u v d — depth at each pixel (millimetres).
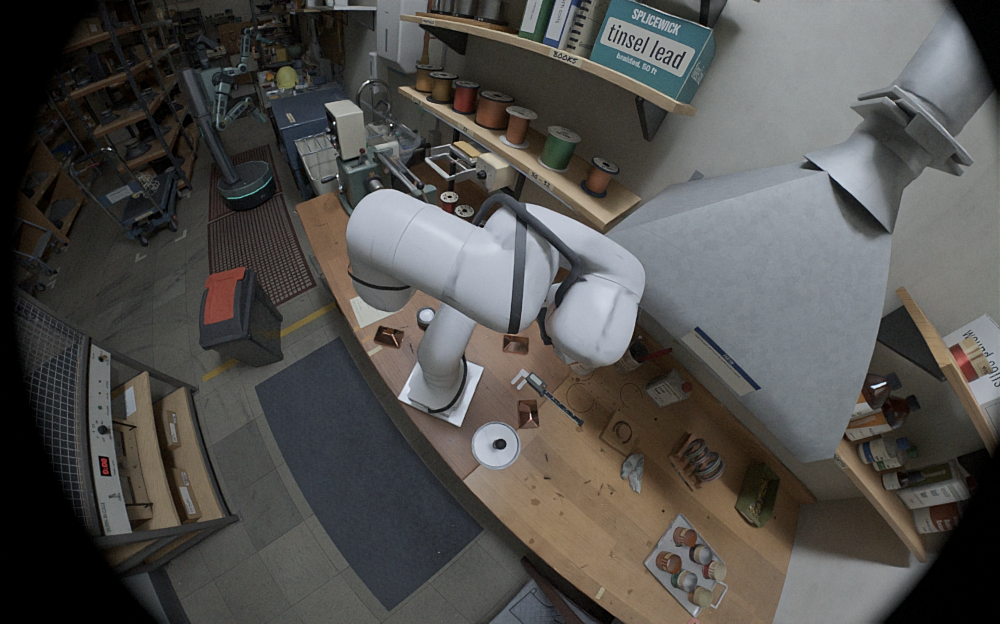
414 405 571
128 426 404
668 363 787
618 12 300
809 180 212
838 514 396
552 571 867
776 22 263
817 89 272
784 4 236
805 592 286
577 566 409
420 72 741
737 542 456
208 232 1484
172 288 1122
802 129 324
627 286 226
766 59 310
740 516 511
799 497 533
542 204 920
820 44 231
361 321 681
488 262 208
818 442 201
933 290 210
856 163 174
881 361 317
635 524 489
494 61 746
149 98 1069
